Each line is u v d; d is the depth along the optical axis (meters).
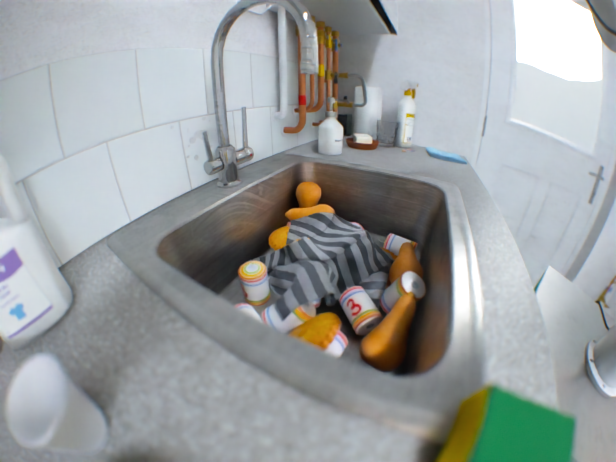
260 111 0.562
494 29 0.496
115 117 0.260
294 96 0.672
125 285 0.215
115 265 0.244
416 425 0.102
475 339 0.150
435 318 0.220
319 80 0.652
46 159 0.180
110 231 0.309
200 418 0.113
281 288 0.410
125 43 0.219
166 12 0.245
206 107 0.414
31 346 0.115
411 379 0.133
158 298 0.204
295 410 0.123
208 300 0.203
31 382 0.060
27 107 0.126
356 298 0.359
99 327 0.162
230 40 0.397
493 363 0.129
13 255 0.102
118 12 0.175
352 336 0.350
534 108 0.582
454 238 0.282
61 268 0.229
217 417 0.115
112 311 0.182
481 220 0.330
